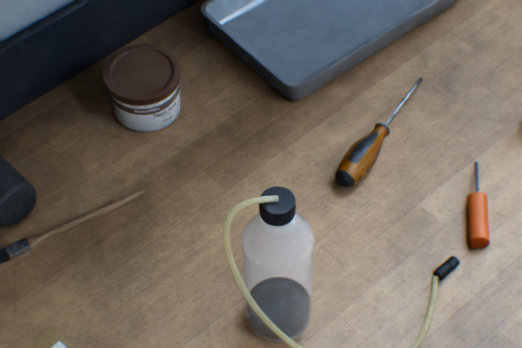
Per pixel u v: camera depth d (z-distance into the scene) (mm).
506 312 1036
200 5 1336
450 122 1197
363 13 1313
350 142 1183
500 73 1244
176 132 1200
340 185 1144
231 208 1128
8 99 1205
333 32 1293
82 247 1102
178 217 1123
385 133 1163
